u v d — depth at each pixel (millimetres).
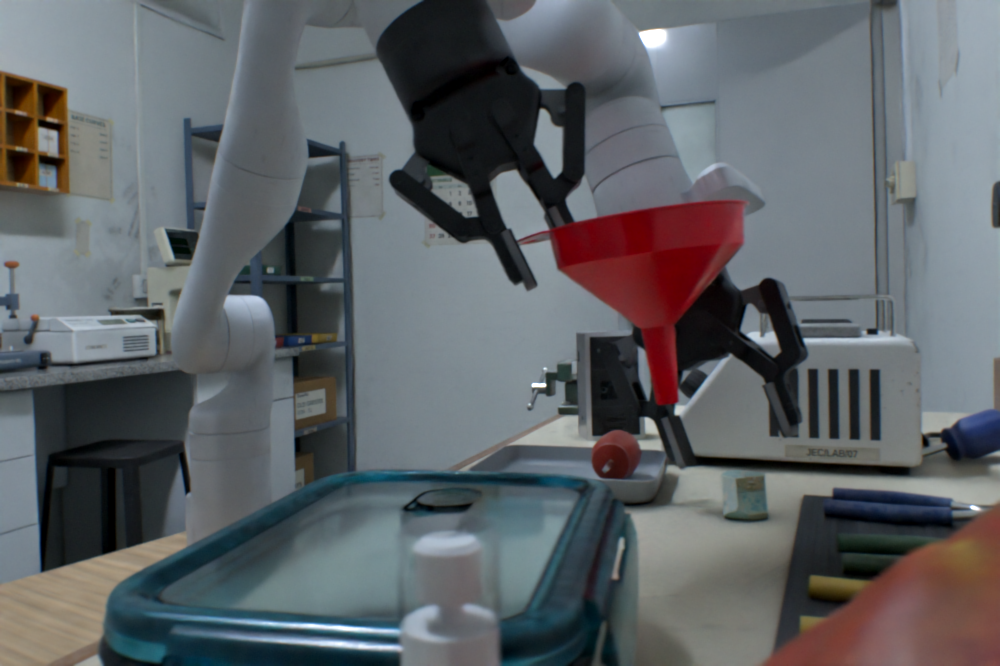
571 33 611
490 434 3743
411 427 3891
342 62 3958
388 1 481
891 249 3017
